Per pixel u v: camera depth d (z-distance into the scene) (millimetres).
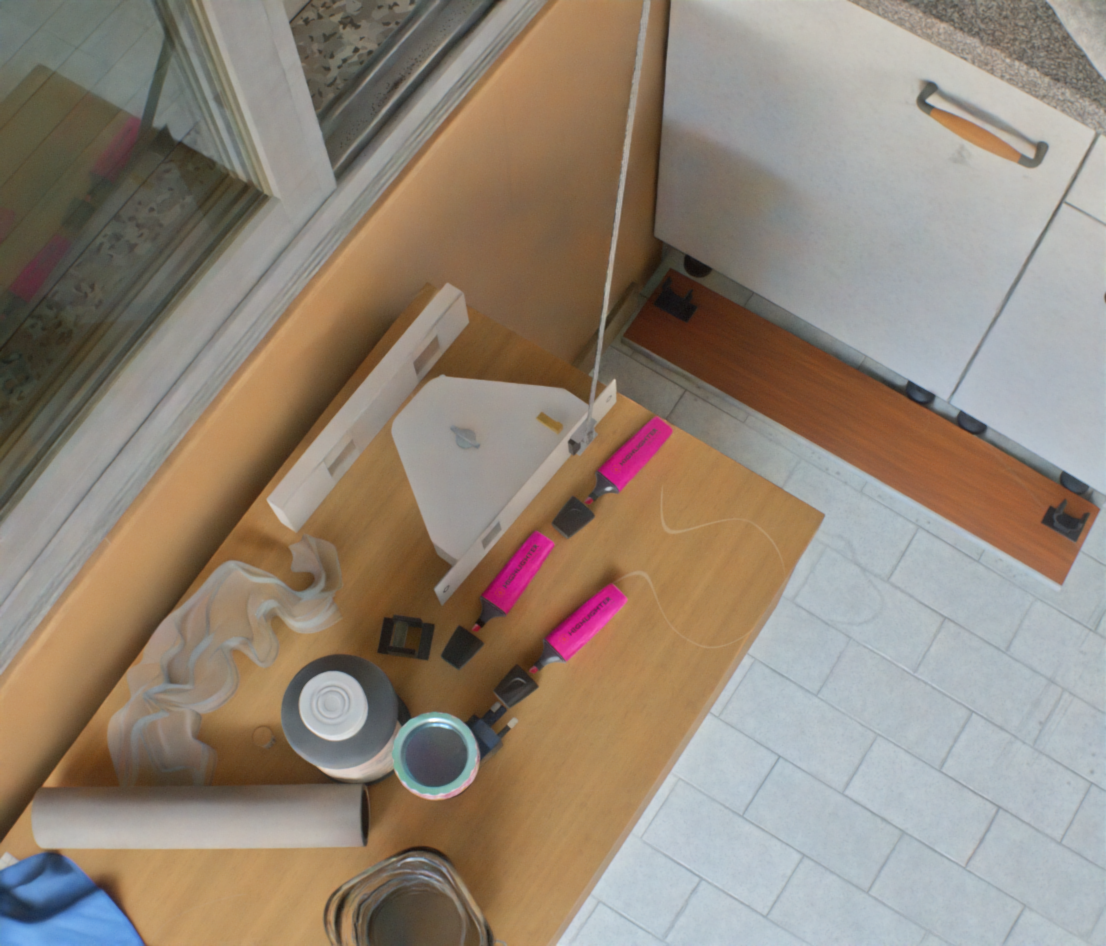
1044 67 1217
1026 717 1887
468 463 1165
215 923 1071
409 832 1097
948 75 1334
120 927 1066
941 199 1514
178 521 1154
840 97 1466
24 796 1160
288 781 1112
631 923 1796
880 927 1790
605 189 1690
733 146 1668
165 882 1082
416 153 1164
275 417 1216
